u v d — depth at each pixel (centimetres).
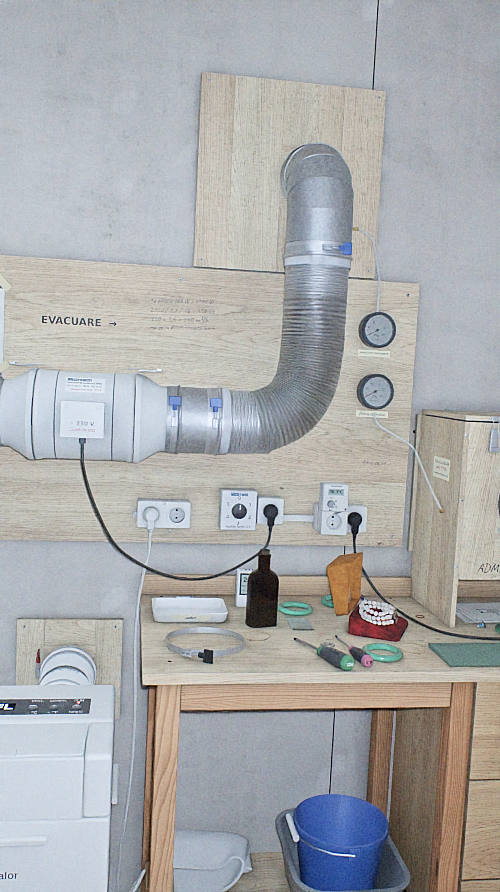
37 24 183.7
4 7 182.4
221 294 193.9
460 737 160.5
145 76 188.2
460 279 204.0
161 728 151.4
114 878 206.4
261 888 189.1
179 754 205.7
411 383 202.9
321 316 177.6
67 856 141.7
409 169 199.3
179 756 205.7
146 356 192.8
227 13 189.5
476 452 178.9
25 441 169.7
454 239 202.7
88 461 193.2
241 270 195.8
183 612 183.3
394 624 176.4
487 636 177.4
